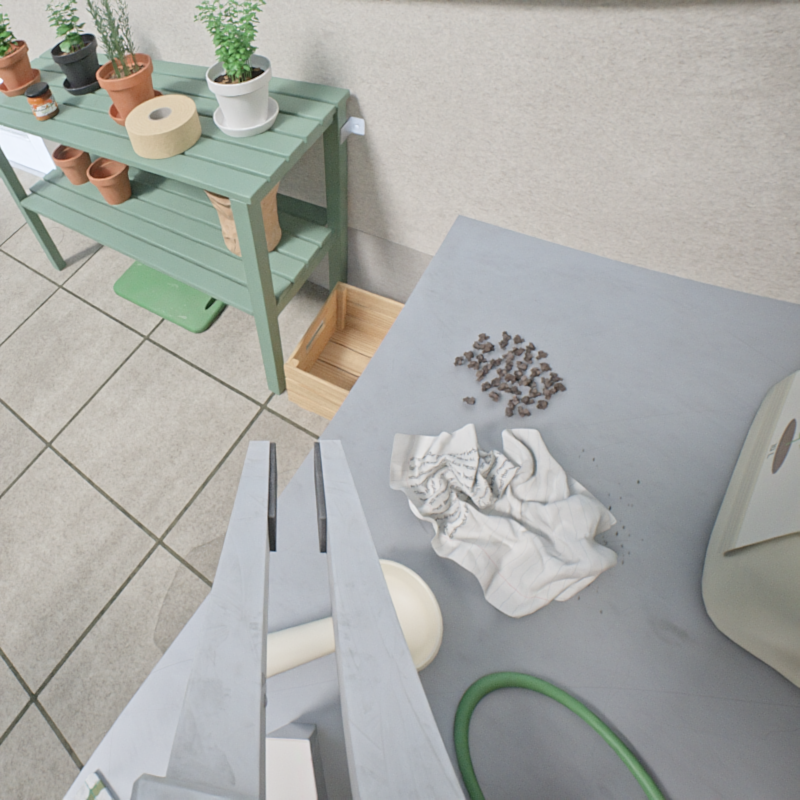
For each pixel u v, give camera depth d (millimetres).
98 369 1633
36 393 1634
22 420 1579
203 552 1184
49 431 1527
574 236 922
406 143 1046
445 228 1126
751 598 290
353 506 131
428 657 316
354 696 88
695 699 306
